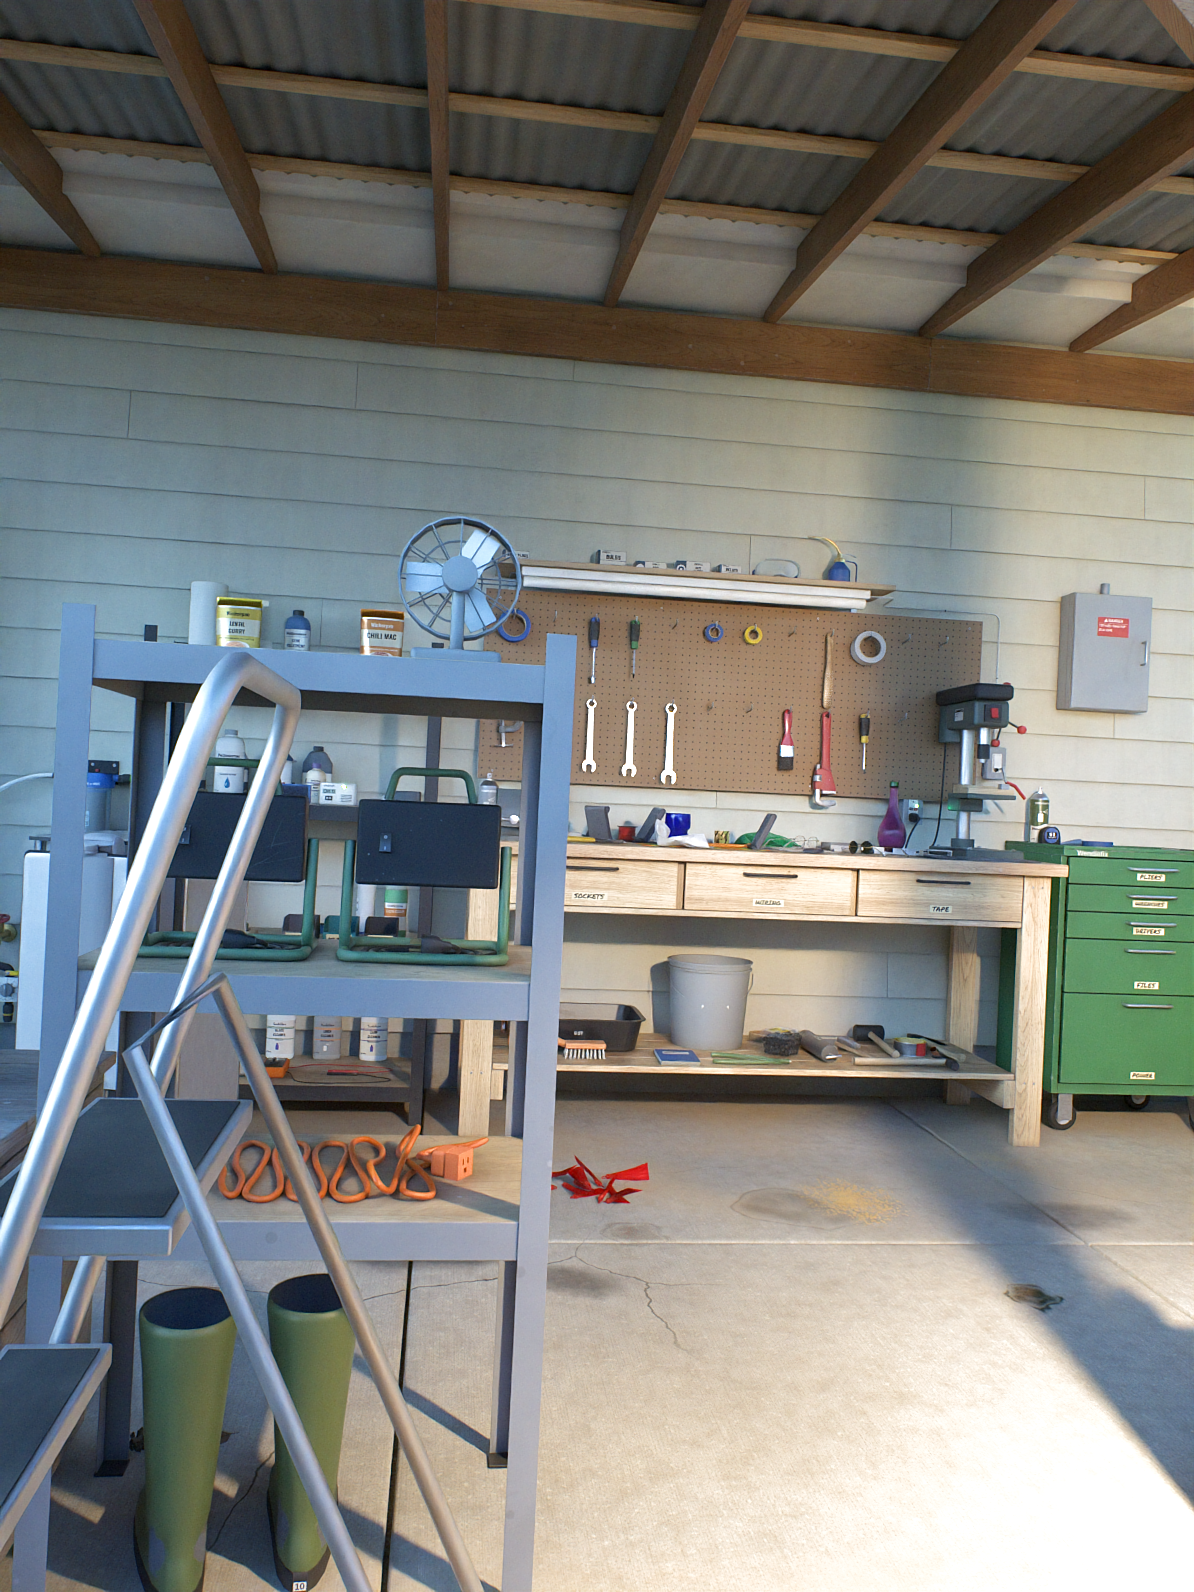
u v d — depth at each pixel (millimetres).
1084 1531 1862
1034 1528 1863
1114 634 4623
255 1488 1871
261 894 4356
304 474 4374
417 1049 3939
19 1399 1122
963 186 3643
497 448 4456
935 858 3961
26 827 4261
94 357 4287
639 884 3878
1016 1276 2885
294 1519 1643
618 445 4514
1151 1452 2106
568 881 3851
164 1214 915
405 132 3485
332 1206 1622
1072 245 3996
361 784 4392
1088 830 4739
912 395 4648
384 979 1575
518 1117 1999
